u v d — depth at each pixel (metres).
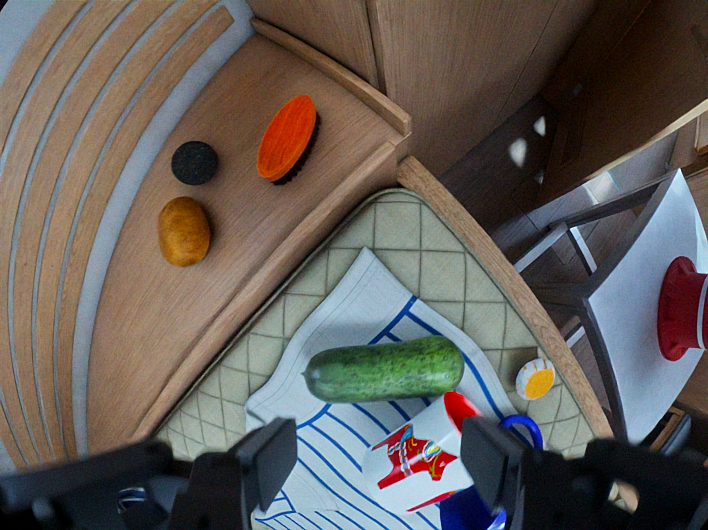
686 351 0.201
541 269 0.885
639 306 0.251
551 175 0.806
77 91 0.148
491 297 0.247
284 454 0.071
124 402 0.333
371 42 0.204
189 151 0.287
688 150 0.545
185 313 0.311
